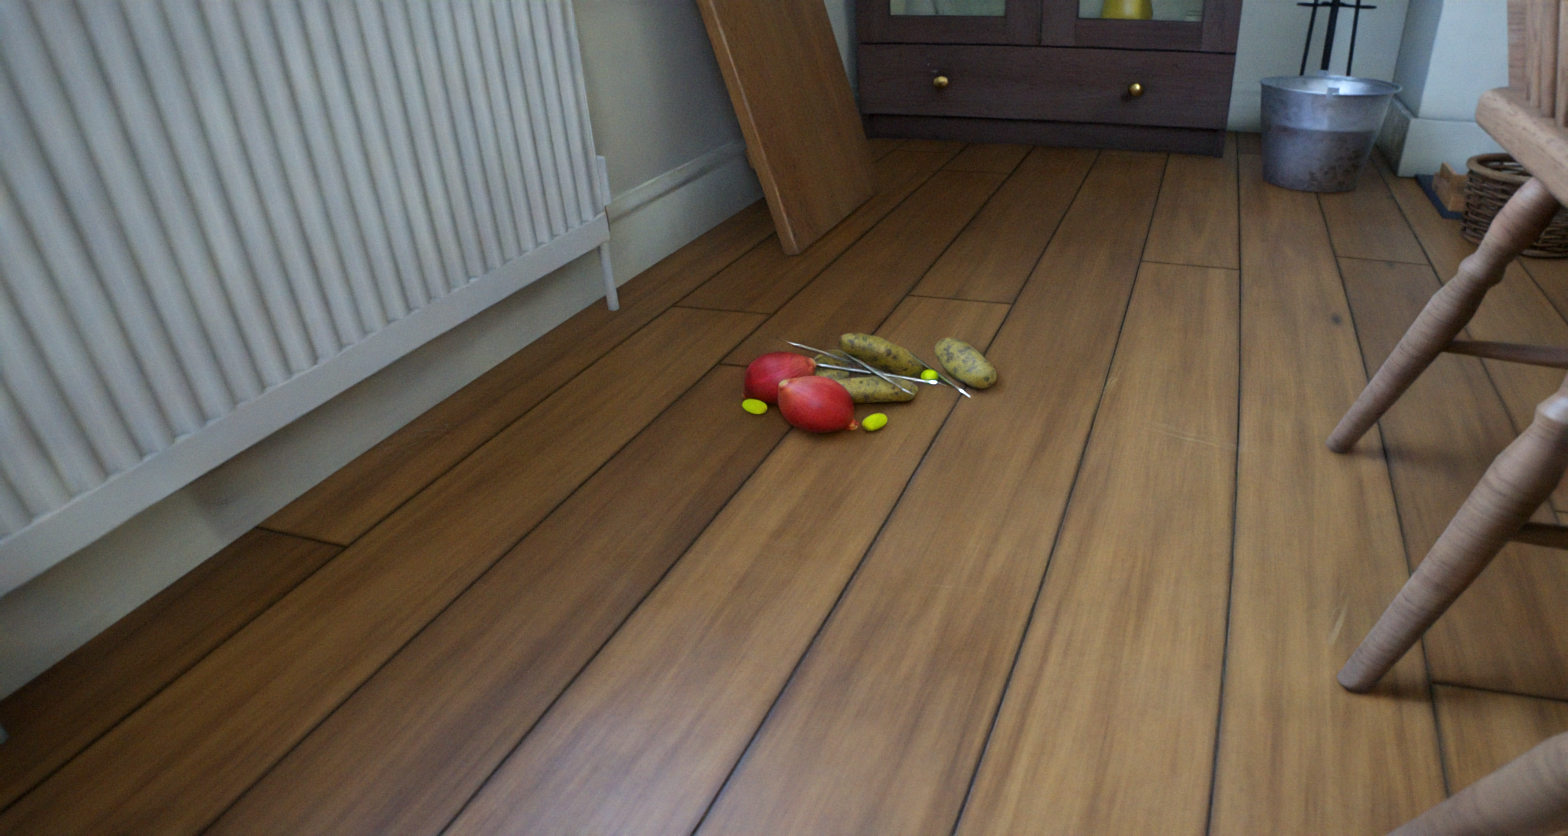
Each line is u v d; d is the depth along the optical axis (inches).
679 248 67.28
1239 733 26.64
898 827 24.43
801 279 60.82
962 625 31.55
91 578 31.65
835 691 29.09
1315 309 54.13
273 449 38.43
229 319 31.81
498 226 44.52
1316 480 38.24
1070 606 32.15
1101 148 90.87
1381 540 34.41
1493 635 29.44
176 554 34.80
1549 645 28.82
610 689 29.48
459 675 30.17
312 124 33.44
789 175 63.85
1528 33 26.42
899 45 89.25
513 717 28.48
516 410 46.43
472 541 36.82
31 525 26.45
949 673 29.57
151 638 31.92
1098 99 86.61
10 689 29.39
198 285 30.57
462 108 40.32
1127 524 36.20
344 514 38.76
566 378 49.37
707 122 68.99
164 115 28.20
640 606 33.07
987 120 92.69
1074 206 73.43
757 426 44.13
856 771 26.23
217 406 32.01
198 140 29.28
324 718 28.52
